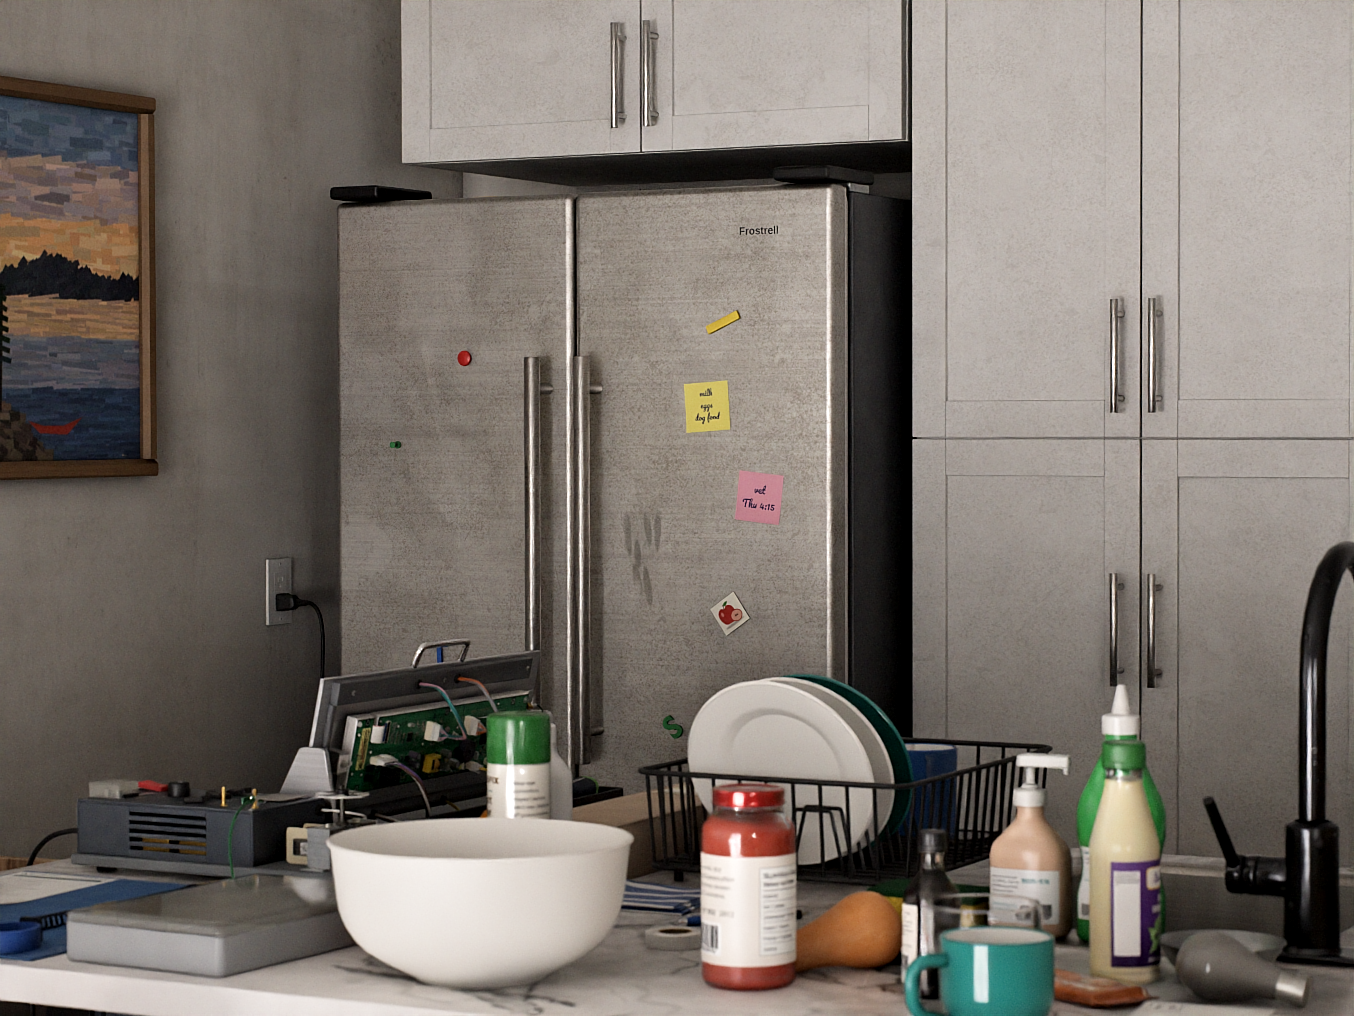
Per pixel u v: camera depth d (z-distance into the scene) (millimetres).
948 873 3264
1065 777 4769
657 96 5063
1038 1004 2328
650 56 5067
